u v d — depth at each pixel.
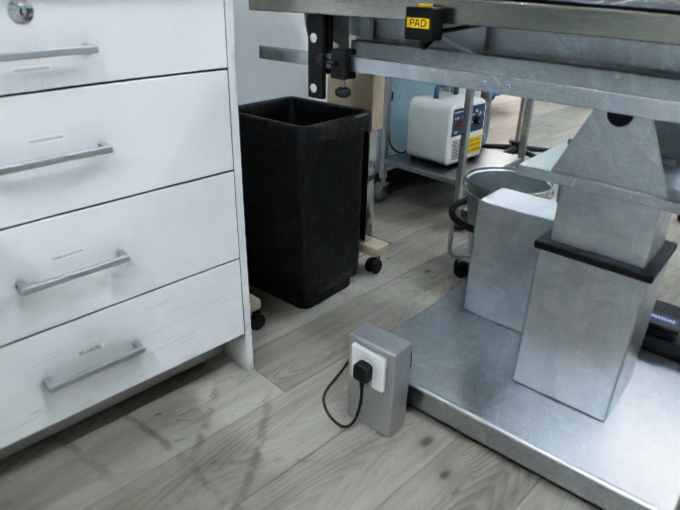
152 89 0.962
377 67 0.950
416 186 2.650
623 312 1.015
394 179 2.562
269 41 2.005
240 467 1.107
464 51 1.050
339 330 1.553
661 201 0.878
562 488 1.070
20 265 0.899
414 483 1.079
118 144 0.952
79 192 0.930
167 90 0.983
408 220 2.272
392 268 1.892
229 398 1.291
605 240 1.010
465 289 1.601
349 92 1.010
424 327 1.421
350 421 1.232
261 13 1.941
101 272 1.008
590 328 1.070
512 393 1.196
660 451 1.044
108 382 1.096
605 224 1.000
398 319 1.609
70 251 0.953
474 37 1.018
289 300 1.662
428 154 2.269
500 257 1.372
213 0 0.986
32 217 0.888
